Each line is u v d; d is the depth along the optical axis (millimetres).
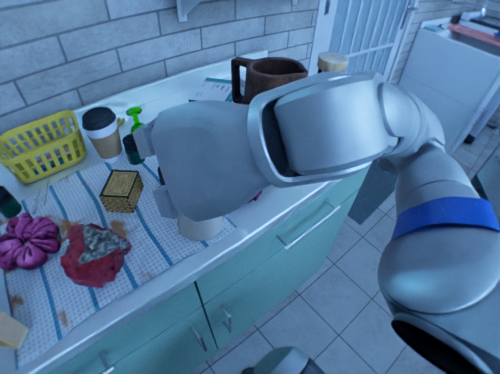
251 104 152
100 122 463
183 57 713
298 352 460
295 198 497
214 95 675
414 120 194
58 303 340
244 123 157
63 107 581
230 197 175
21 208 447
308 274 1110
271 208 480
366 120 125
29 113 535
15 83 484
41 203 461
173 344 599
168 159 190
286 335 1093
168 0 589
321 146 129
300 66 481
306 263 949
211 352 902
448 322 111
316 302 1197
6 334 267
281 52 934
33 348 297
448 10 1672
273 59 519
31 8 430
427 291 122
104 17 524
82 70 562
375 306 1179
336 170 132
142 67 656
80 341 312
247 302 767
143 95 689
